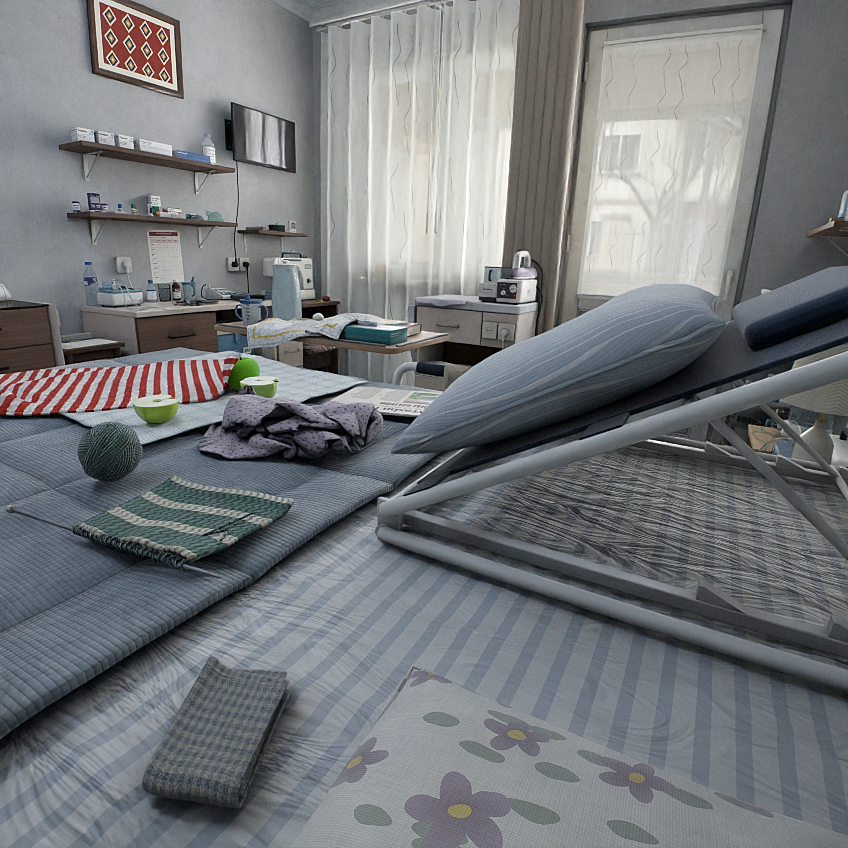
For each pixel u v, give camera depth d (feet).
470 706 0.888
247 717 1.129
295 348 10.914
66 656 1.254
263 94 10.755
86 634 1.340
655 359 1.440
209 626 1.509
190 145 9.524
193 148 9.592
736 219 8.665
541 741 0.804
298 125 11.801
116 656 1.279
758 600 1.713
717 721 1.236
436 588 1.738
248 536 1.882
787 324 1.494
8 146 6.996
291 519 2.007
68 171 7.772
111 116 8.163
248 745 1.057
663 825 0.626
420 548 1.868
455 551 1.821
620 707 1.277
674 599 1.616
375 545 1.985
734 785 1.071
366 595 1.685
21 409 3.085
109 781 1.022
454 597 1.694
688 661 1.435
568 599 1.619
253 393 3.157
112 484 2.279
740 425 8.643
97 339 7.773
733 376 1.390
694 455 2.932
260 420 2.673
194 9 9.001
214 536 1.766
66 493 2.233
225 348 9.601
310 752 1.130
